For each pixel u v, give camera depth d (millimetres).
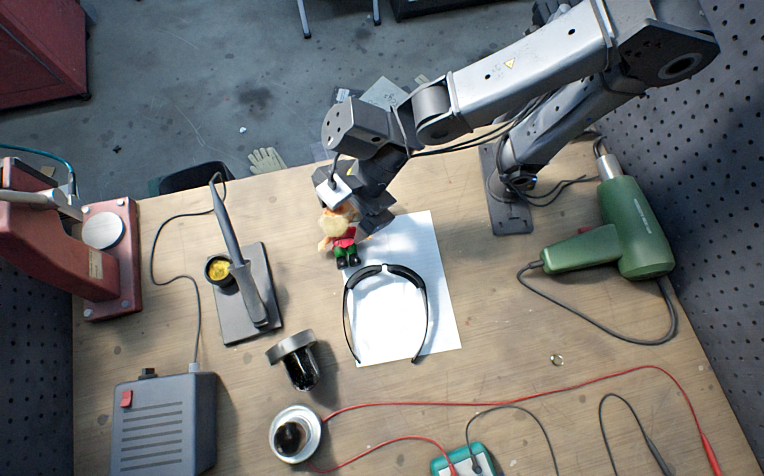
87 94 1913
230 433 619
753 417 607
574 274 707
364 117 485
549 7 1615
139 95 1932
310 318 676
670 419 634
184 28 2067
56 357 617
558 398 642
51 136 1854
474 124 479
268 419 626
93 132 1864
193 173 1357
